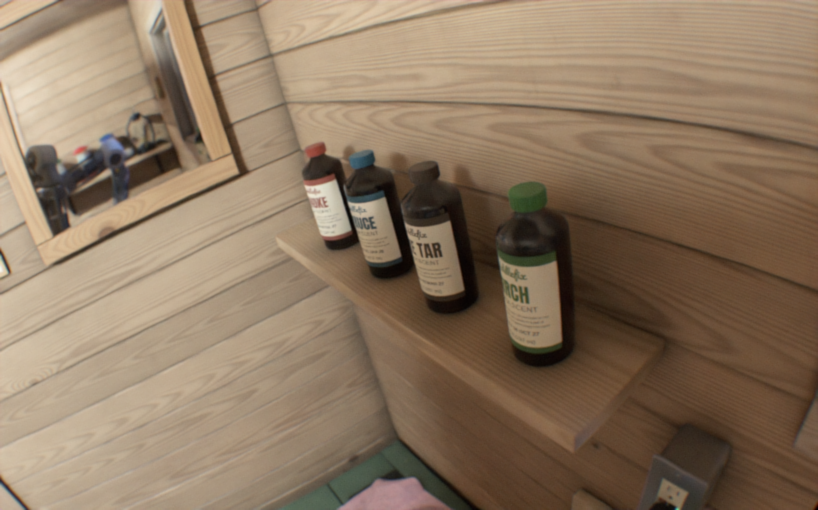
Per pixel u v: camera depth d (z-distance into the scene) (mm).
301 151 936
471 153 496
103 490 861
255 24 835
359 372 1120
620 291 382
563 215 417
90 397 821
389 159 653
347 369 1102
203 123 815
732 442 294
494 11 378
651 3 247
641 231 338
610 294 395
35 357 751
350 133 721
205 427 958
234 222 903
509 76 400
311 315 1025
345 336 1079
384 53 552
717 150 249
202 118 812
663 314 343
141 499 912
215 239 891
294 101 860
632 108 302
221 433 980
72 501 825
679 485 304
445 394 824
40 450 775
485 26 396
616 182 344
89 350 806
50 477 792
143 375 870
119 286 817
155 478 921
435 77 492
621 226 356
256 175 904
